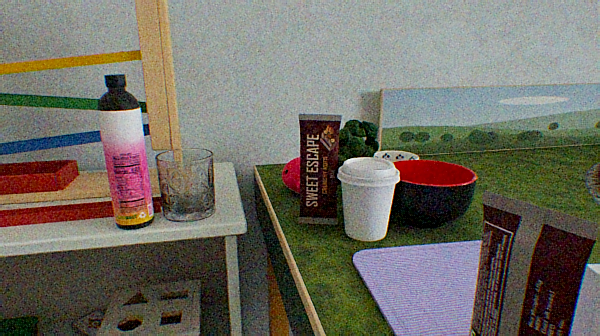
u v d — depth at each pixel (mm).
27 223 574
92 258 894
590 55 1025
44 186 665
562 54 1007
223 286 983
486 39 953
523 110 998
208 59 838
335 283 439
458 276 444
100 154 849
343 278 449
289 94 895
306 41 868
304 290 429
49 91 794
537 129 1023
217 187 727
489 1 927
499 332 231
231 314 637
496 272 227
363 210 519
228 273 614
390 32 900
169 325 711
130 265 917
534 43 982
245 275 1007
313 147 547
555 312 202
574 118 1037
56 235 540
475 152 999
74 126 822
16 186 656
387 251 501
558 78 1026
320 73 895
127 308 760
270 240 686
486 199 231
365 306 399
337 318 382
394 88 912
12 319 799
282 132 917
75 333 884
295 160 701
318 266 474
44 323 916
